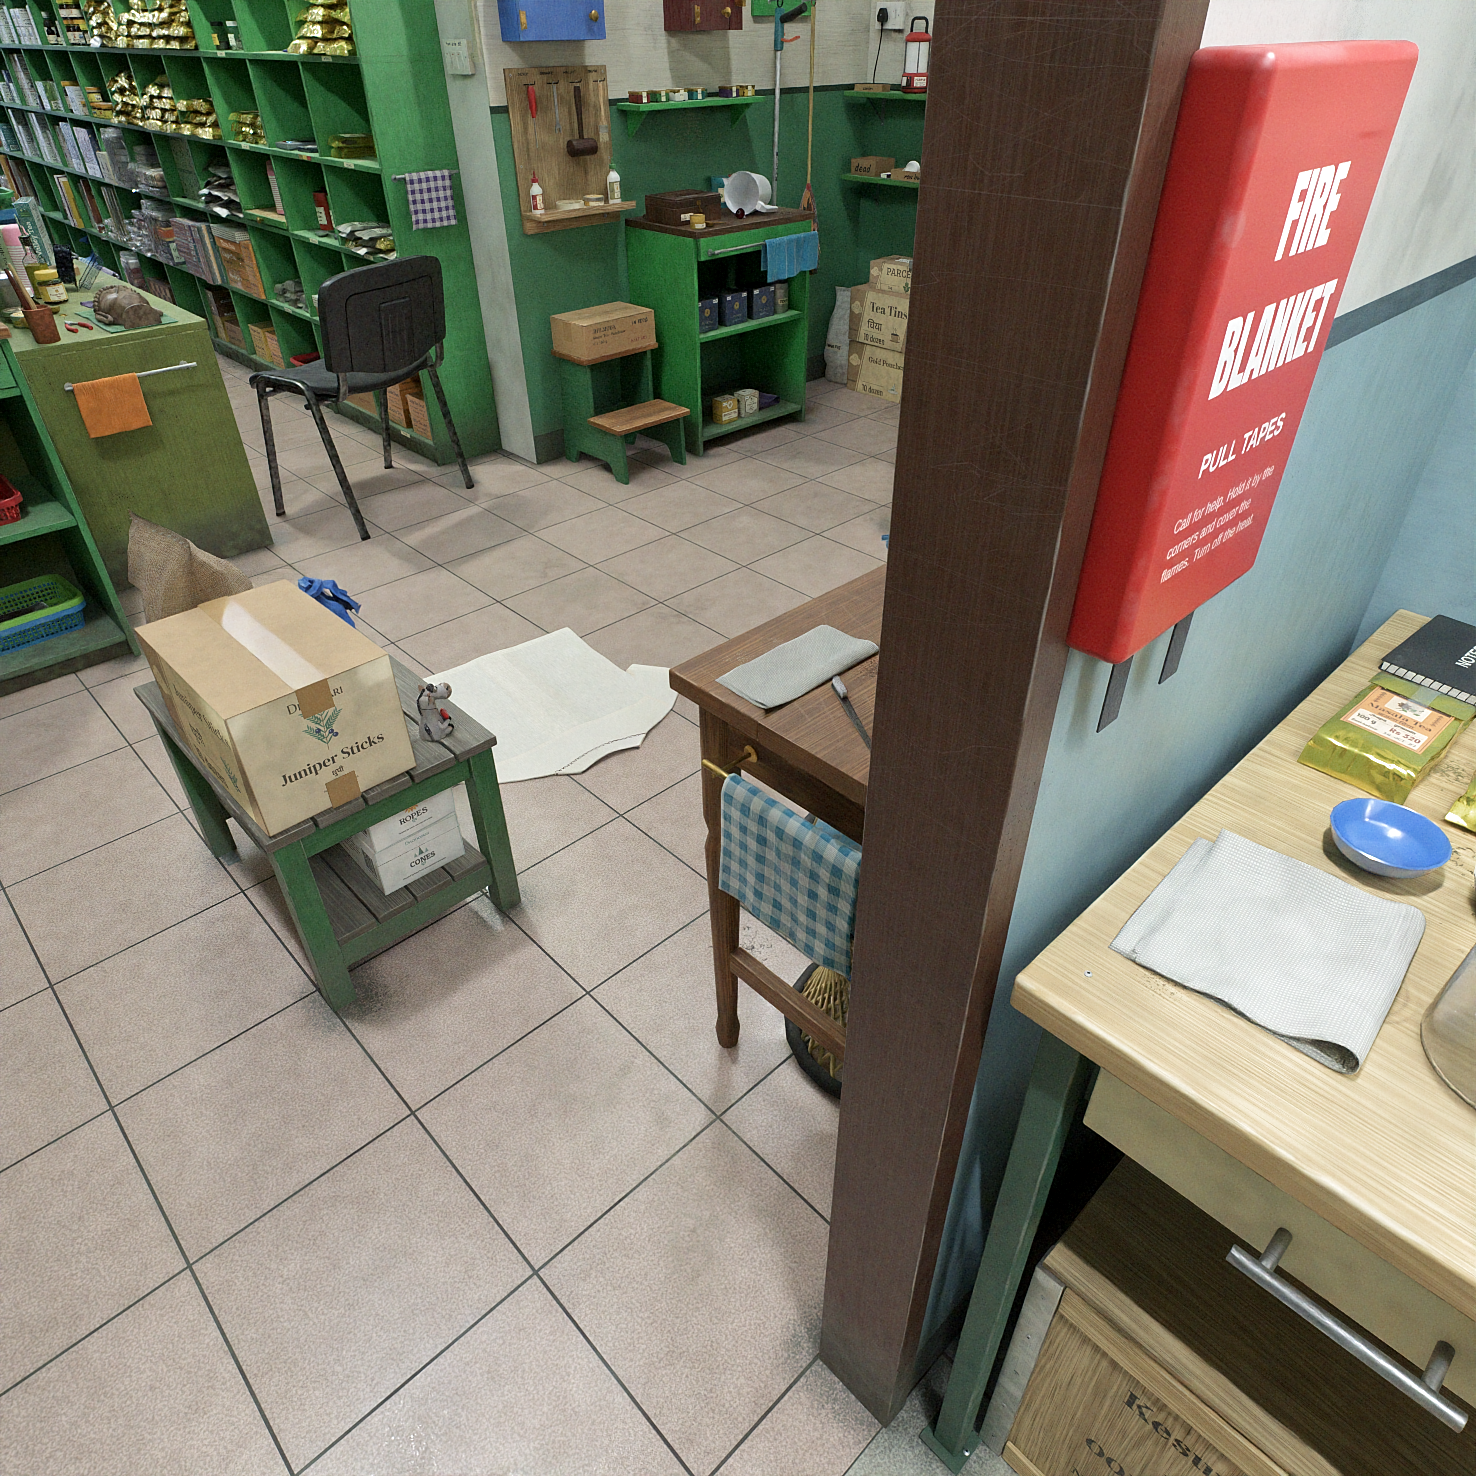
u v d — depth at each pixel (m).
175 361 2.839
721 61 3.640
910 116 4.079
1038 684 0.575
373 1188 1.455
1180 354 0.462
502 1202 1.437
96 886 1.968
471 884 1.830
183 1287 1.343
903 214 4.289
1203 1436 0.870
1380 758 0.856
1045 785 0.670
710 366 4.219
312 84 3.373
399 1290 1.338
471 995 1.742
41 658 2.543
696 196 3.492
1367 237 0.656
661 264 3.591
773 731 1.116
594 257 3.617
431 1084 1.597
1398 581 1.126
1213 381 0.480
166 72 4.145
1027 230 0.460
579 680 2.560
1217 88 0.408
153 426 2.870
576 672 2.592
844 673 1.213
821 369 4.703
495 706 2.466
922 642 0.617
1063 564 0.531
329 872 1.799
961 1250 1.101
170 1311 1.318
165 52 4.065
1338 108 0.450
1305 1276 0.657
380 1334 1.293
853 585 1.400
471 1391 1.239
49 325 2.623
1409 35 0.568
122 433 2.823
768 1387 1.240
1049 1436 1.084
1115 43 0.402
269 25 3.584
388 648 2.709
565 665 2.621
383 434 3.701
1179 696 0.796
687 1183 1.458
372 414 4.078
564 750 2.310
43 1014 1.715
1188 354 0.460
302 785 1.483
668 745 2.339
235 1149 1.507
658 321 3.731
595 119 3.384
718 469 3.772
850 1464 1.174
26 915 1.906
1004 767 0.610
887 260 4.225
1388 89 0.479
